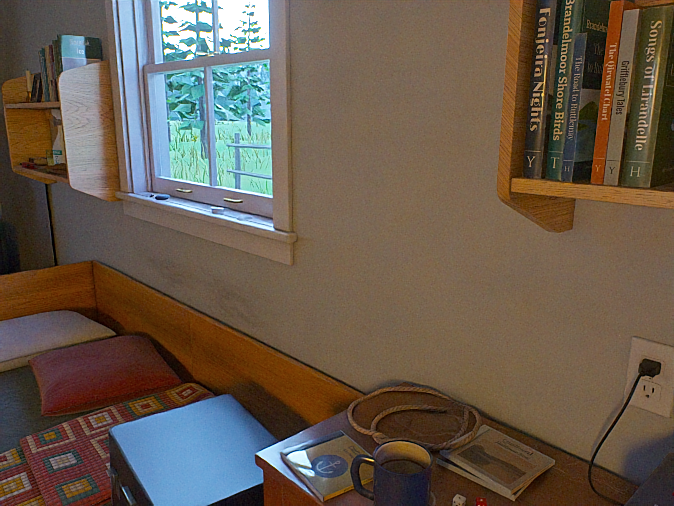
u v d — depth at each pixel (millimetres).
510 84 727
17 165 2721
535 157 737
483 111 1002
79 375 1751
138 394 1789
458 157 1056
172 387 1843
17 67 3048
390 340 1268
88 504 1322
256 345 1627
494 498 855
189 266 1934
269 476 956
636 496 673
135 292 2235
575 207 907
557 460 950
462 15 1002
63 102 2066
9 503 1340
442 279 1131
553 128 724
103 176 2213
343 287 1358
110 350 1923
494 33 962
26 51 2887
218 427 1297
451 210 1087
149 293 2135
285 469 923
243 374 1709
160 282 2131
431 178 1111
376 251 1256
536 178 745
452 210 1086
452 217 1088
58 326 2159
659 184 670
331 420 1072
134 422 1296
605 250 883
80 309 2557
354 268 1318
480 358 1093
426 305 1173
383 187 1209
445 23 1030
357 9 1182
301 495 877
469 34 998
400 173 1168
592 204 886
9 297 2346
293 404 1534
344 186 1298
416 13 1074
